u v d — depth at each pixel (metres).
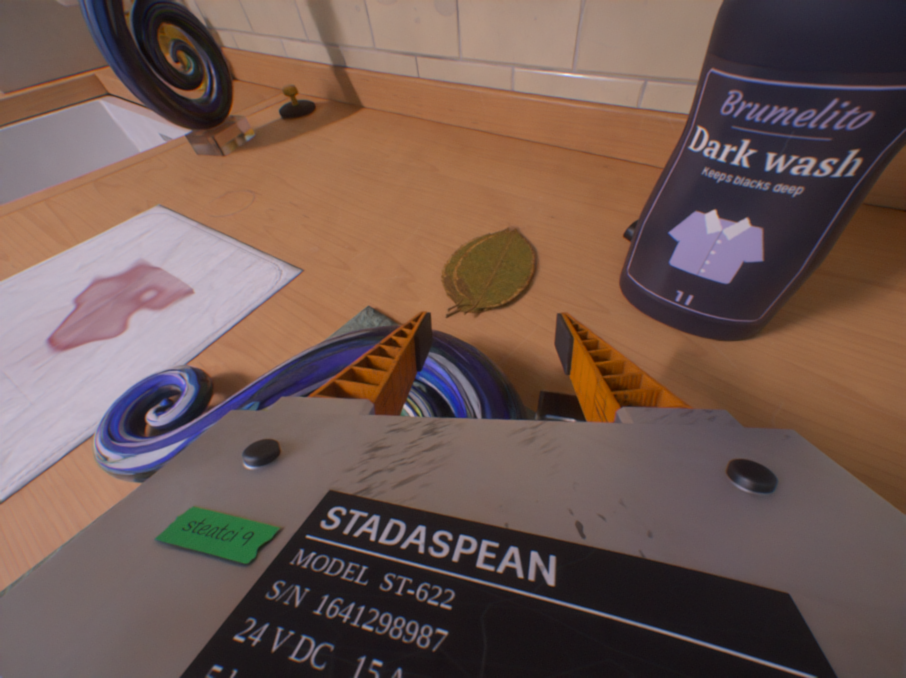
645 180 0.385
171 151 0.553
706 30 0.314
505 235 0.341
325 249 0.362
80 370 0.291
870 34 0.133
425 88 0.502
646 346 0.255
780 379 0.231
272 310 0.315
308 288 0.328
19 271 0.386
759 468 0.058
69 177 0.892
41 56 0.819
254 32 0.642
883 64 0.136
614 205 0.362
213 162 0.516
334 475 0.061
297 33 0.584
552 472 0.061
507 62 0.423
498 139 0.477
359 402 0.095
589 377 0.121
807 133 0.158
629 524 0.051
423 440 0.069
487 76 0.448
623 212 0.354
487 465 0.063
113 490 0.227
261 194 0.446
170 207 0.446
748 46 0.154
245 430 0.073
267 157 0.511
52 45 0.824
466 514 0.053
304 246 0.369
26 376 0.293
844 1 0.132
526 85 0.428
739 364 0.240
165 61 0.451
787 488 0.057
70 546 0.051
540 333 0.271
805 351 0.241
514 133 0.468
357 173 0.456
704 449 0.065
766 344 0.247
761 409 0.220
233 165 0.504
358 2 0.486
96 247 0.402
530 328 0.275
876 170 0.165
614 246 0.324
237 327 0.306
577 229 0.344
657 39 0.335
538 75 0.413
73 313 0.336
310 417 0.077
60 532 0.215
